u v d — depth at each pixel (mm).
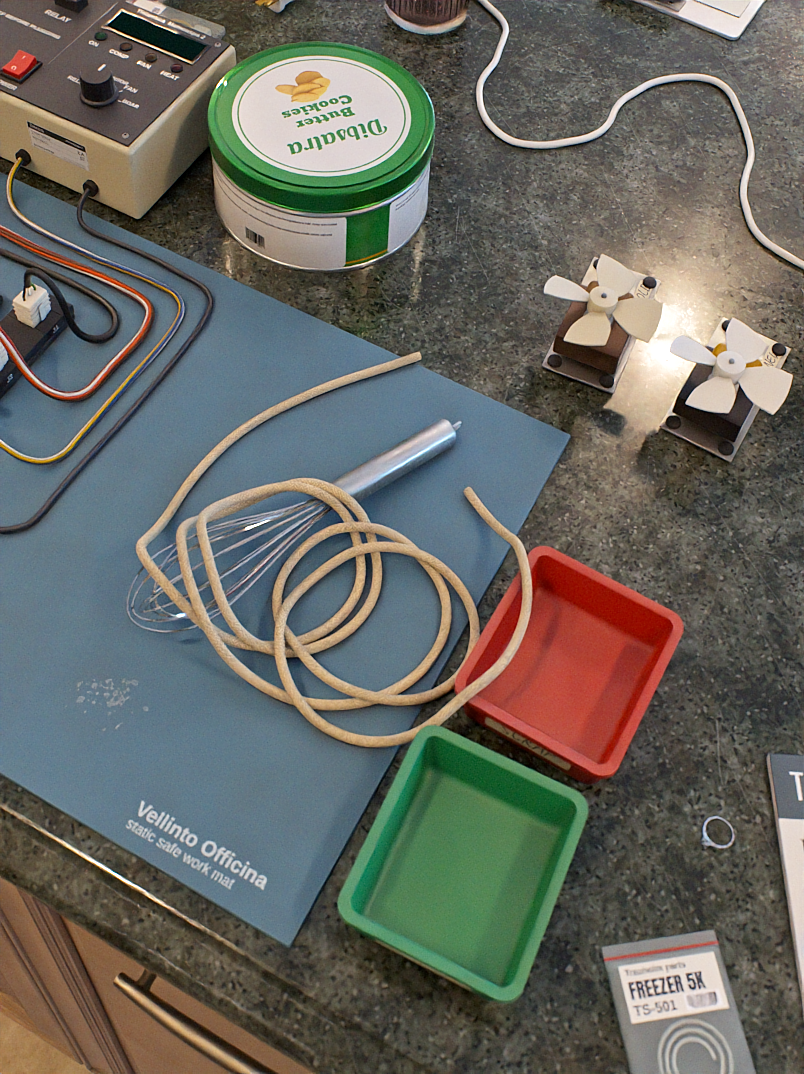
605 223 1065
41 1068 1517
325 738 777
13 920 1025
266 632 817
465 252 1034
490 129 1122
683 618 846
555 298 1011
